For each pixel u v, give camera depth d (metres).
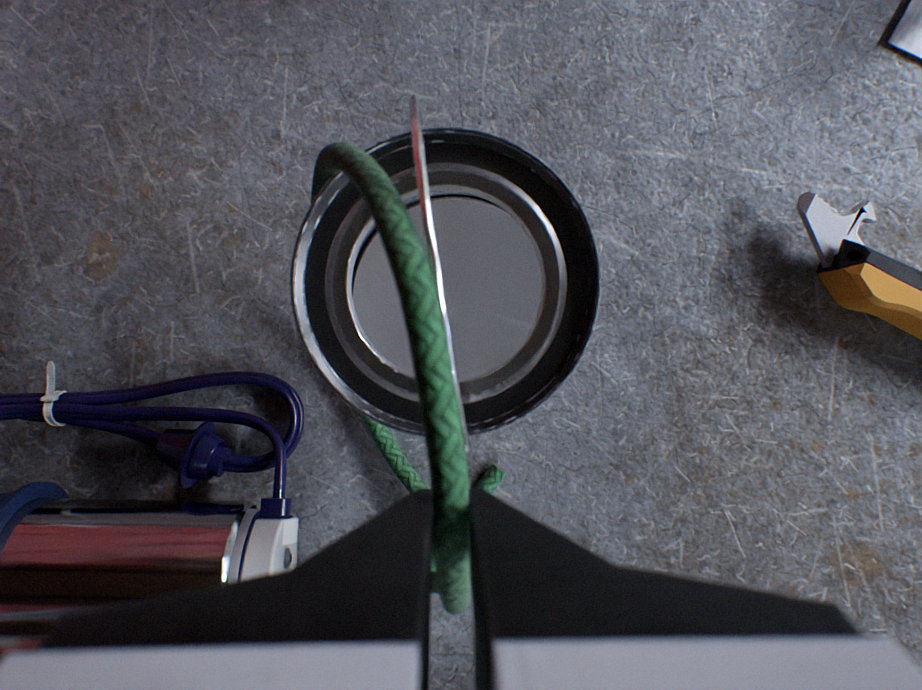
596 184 0.245
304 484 0.246
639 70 0.244
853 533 0.243
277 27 0.246
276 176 0.246
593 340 0.245
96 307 0.247
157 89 0.247
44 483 0.224
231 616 0.071
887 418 0.242
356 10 0.246
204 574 0.198
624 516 0.244
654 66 0.244
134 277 0.247
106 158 0.247
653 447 0.244
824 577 0.243
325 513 0.246
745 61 0.243
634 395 0.244
